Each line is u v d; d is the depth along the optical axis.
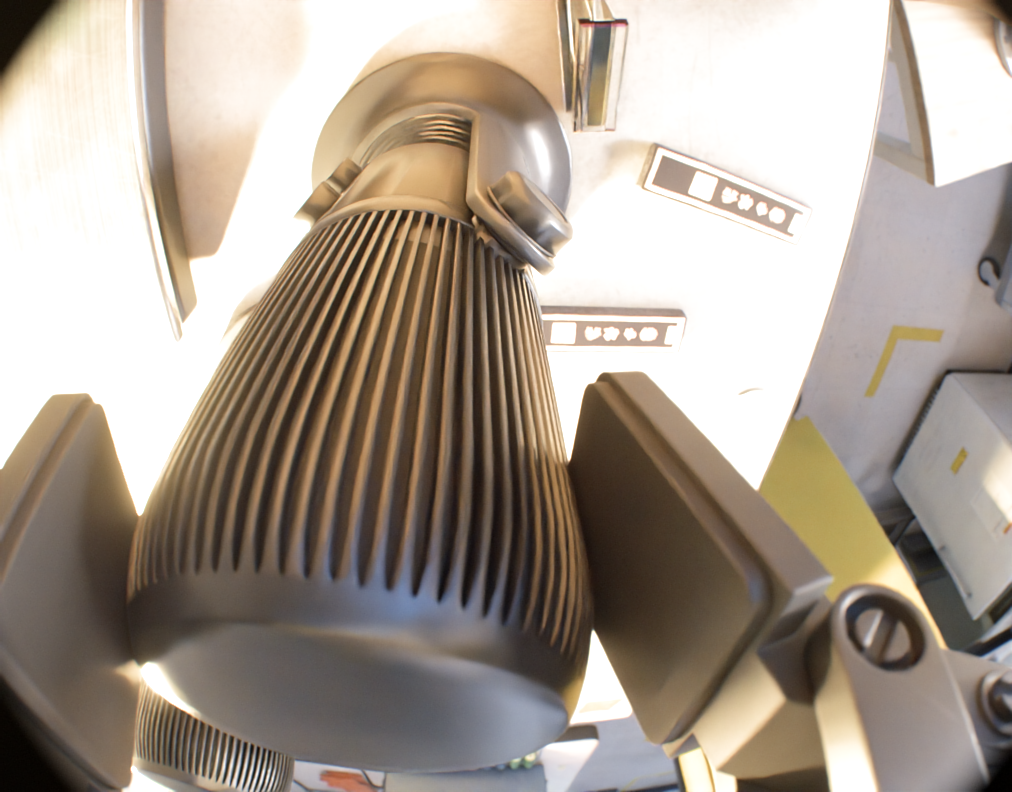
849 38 0.196
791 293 0.287
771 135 0.231
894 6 0.302
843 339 1.418
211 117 0.204
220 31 0.178
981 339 1.462
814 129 0.228
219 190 0.226
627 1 0.191
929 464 1.540
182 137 0.206
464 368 0.065
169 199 0.205
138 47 0.146
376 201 0.104
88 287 0.199
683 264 0.273
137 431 0.310
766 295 0.287
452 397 0.063
